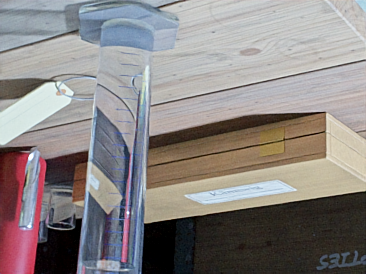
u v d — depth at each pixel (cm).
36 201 87.8
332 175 80.4
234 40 64.1
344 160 78.6
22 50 67.0
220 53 66.4
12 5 60.0
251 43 64.5
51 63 69.2
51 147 89.5
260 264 230.3
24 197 87.1
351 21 61.5
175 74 70.5
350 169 79.5
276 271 226.9
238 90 73.3
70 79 71.1
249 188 85.4
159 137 85.4
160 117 80.1
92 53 67.1
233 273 234.0
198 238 244.2
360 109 76.5
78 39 64.8
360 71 68.7
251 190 86.0
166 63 68.5
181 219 249.2
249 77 70.6
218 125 81.6
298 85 71.8
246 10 59.6
